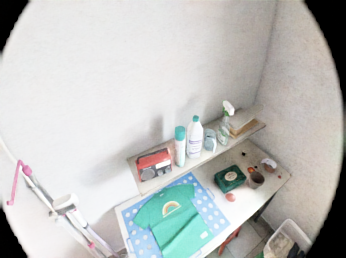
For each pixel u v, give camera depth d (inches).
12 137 23.28
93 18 21.80
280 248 49.10
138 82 30.50
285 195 53.34
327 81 32.58
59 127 26.97
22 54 19.12
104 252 56.12
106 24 23.08
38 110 23.83
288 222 51.25
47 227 36.42
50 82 22.94
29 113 23.27
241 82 46.39
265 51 45.10
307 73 36.93
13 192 15.65
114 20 23.34
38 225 34.63
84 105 27.47
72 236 42.80
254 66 45.86
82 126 29.13
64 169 31.42
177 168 35.69
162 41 28.83
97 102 28.41
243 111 43.48
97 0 20.86
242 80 46.17
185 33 30.22
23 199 29.41
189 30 30.30
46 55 20.95
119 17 23.47
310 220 45.10
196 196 45.80
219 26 33.11
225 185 45.32
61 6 18.99
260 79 50.72
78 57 23.38
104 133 32.21
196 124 32.75
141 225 40.27
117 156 36.82
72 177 33.35
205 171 52.26
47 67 21.76
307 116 40.12
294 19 35.16
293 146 46.40
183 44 31.20
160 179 33.80
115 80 28.12
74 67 23.77
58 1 18.48
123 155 37.58
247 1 33.20
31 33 18.56
